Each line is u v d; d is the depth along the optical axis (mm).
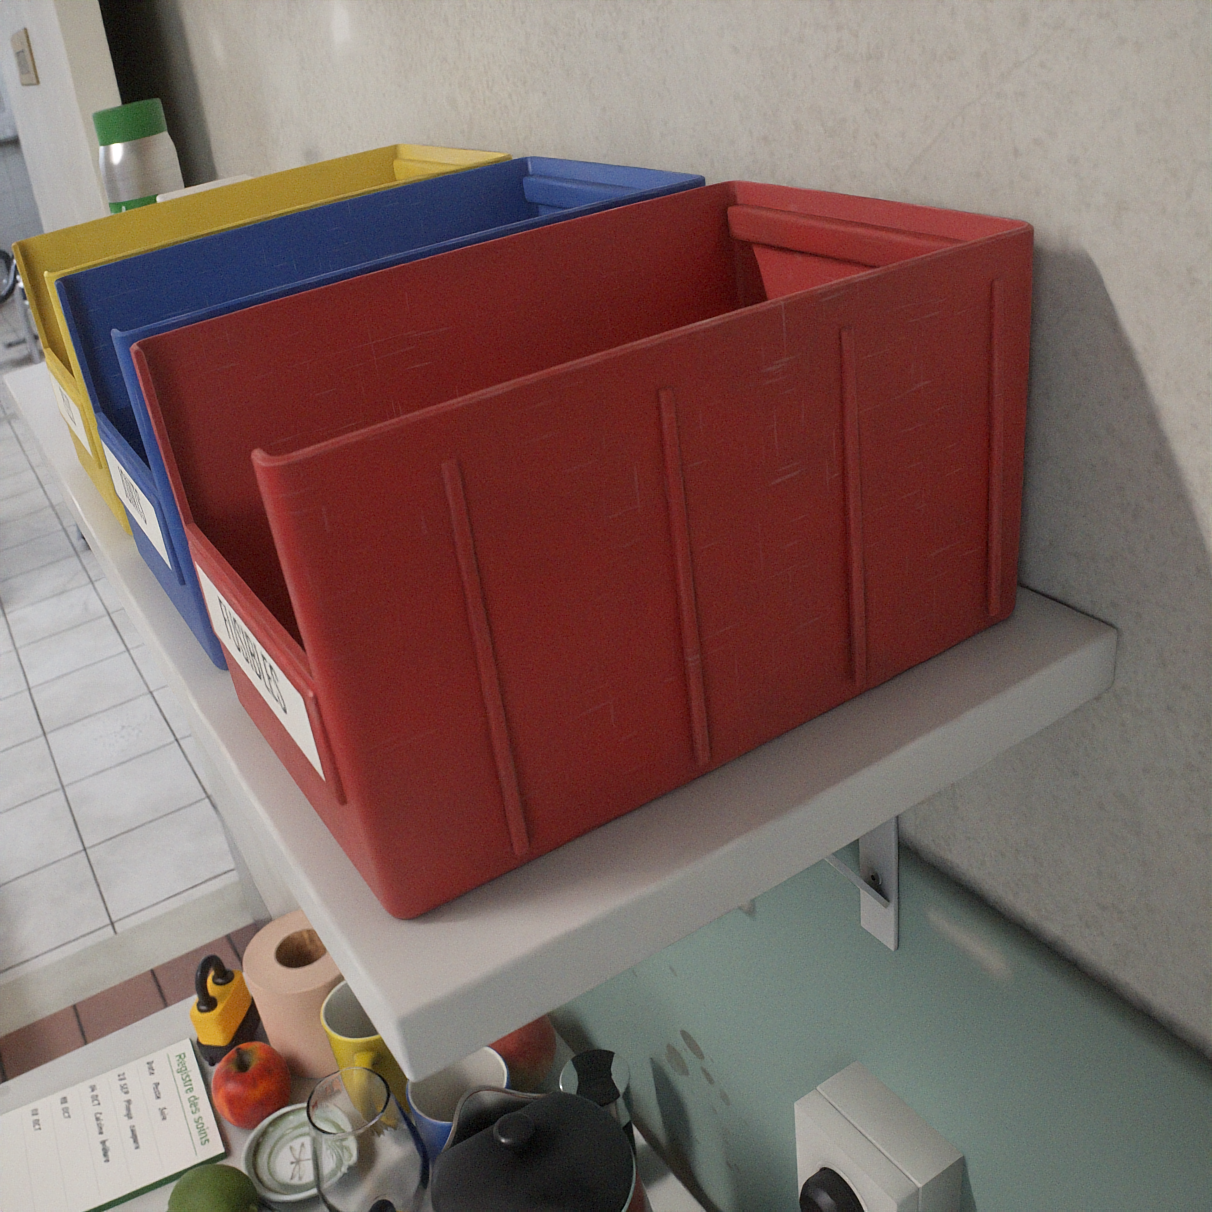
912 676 385
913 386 343
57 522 4540
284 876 369
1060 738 436
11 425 5830
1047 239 367
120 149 809
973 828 498
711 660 339
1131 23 314
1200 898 399
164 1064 1078
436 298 417
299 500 260
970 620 393
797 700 363
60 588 3991
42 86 1268
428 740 299
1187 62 304
